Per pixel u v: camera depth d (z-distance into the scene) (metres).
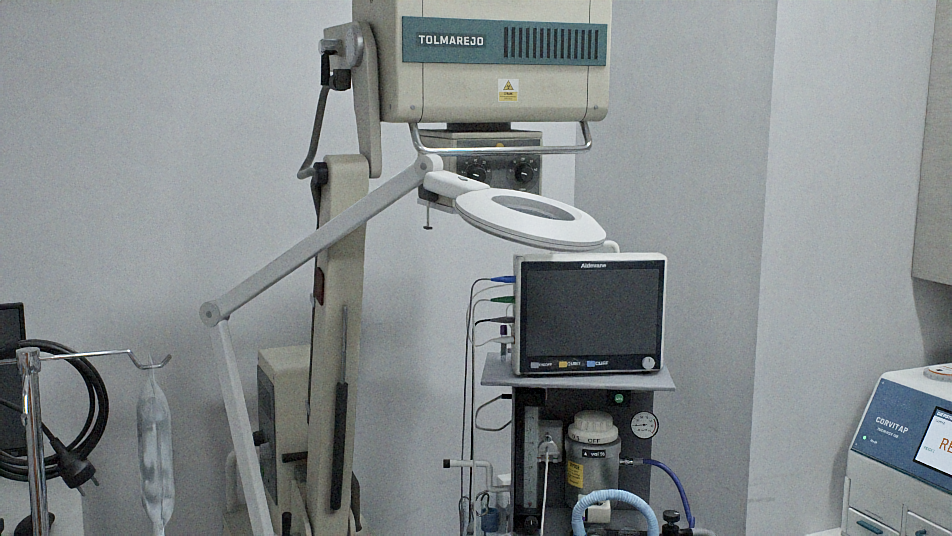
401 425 2.536
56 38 2.062
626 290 1.928
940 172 2.026
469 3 1.640
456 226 2.505
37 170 2.089
